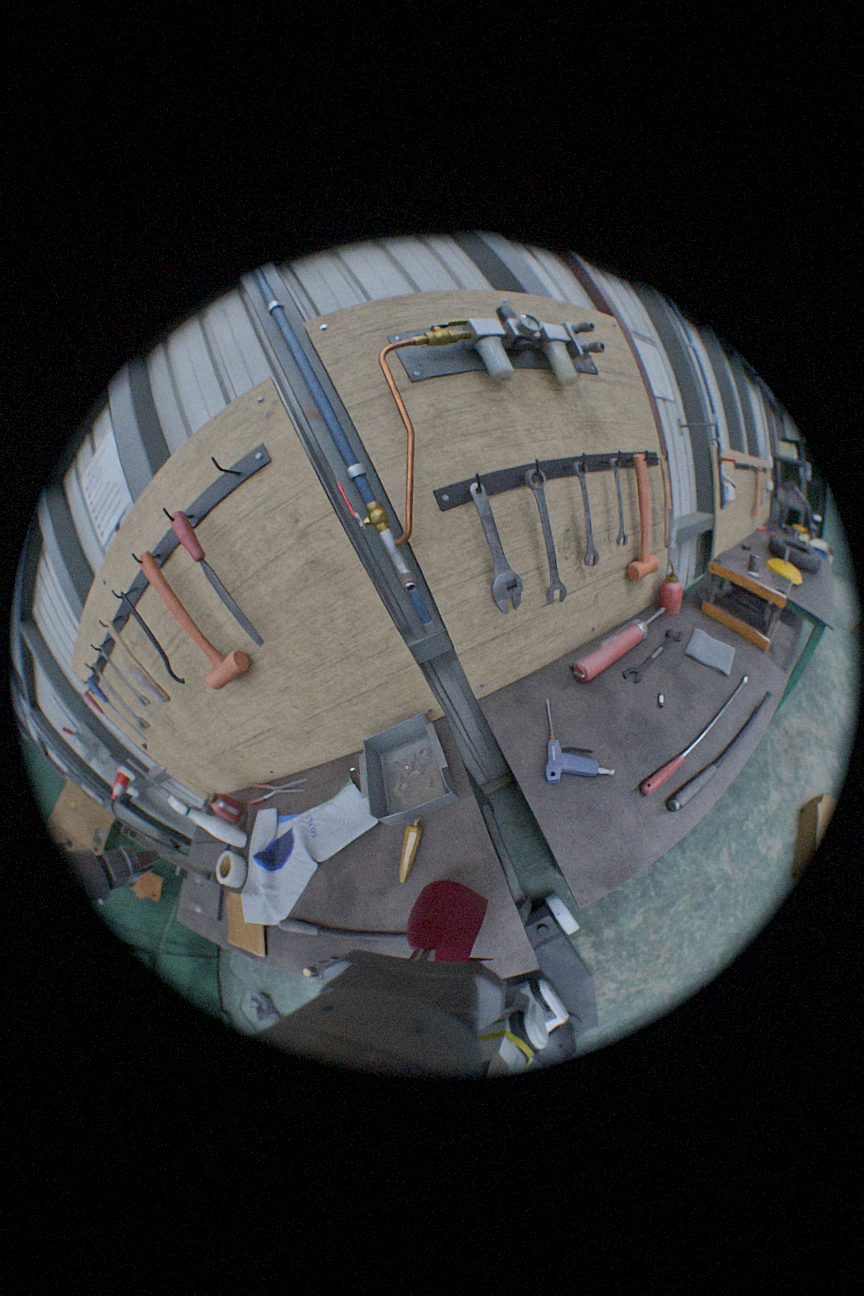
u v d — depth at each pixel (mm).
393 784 507
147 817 878
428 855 359
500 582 415
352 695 533
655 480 384
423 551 408
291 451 257
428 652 546
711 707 304
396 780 514
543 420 299
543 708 529
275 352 139
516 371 234
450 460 329
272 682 467
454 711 838
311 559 365
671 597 510
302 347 150
